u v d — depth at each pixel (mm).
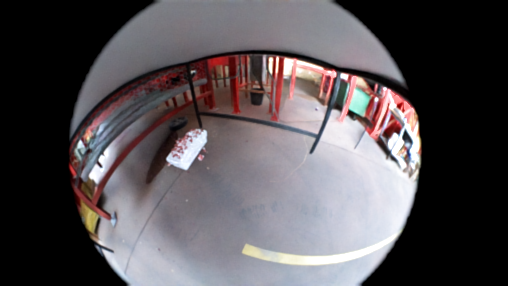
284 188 693
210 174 785
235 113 1480
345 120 1576
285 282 246
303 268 293
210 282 256
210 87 1350
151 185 679
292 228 495
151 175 735
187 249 396
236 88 1239
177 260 325
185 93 1778
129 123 520
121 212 419
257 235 486
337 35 59
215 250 417
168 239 414
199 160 884
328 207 548
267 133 1139
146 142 1111
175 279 211
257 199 647
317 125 1306
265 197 655
